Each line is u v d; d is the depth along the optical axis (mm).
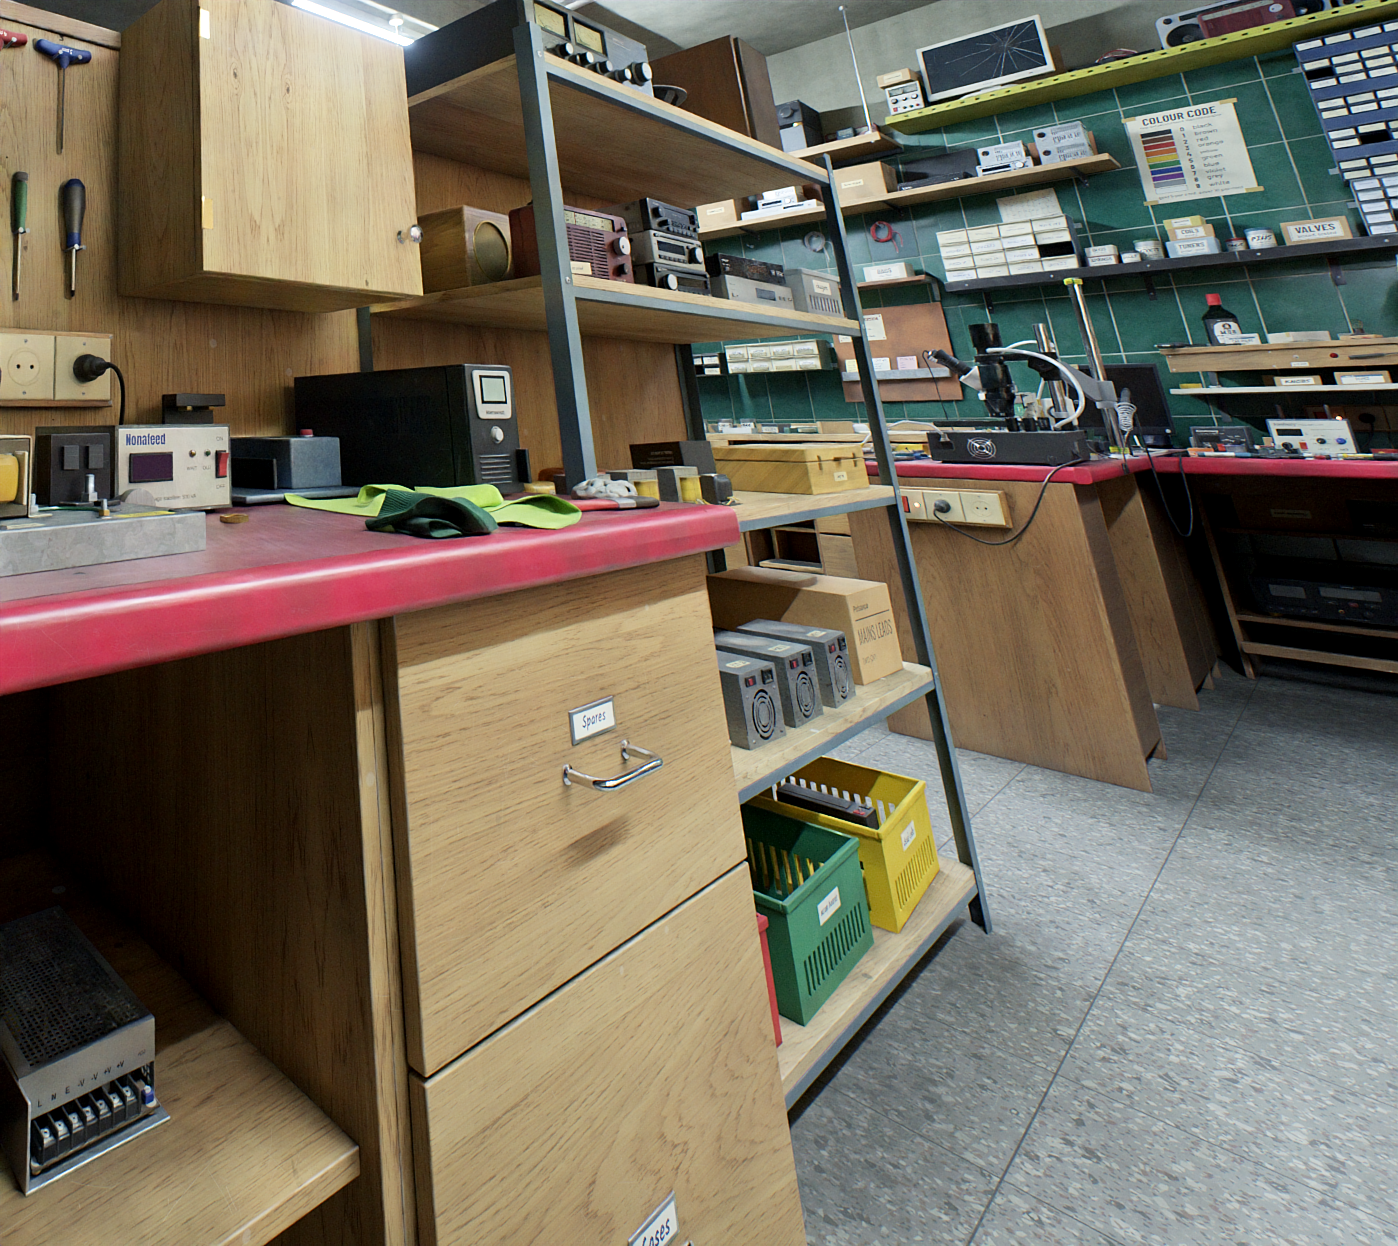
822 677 1449
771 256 4766
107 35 1277
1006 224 3842
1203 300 3437
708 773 827
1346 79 3118
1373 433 3068
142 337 1209
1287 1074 1206
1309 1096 1167
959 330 4056
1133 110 3664
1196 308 3449
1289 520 3043
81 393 1096
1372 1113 1138
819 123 4615
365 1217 552
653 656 813
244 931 679
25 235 1134
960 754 2350
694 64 1948
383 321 1514
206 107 1081
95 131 1235
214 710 746
